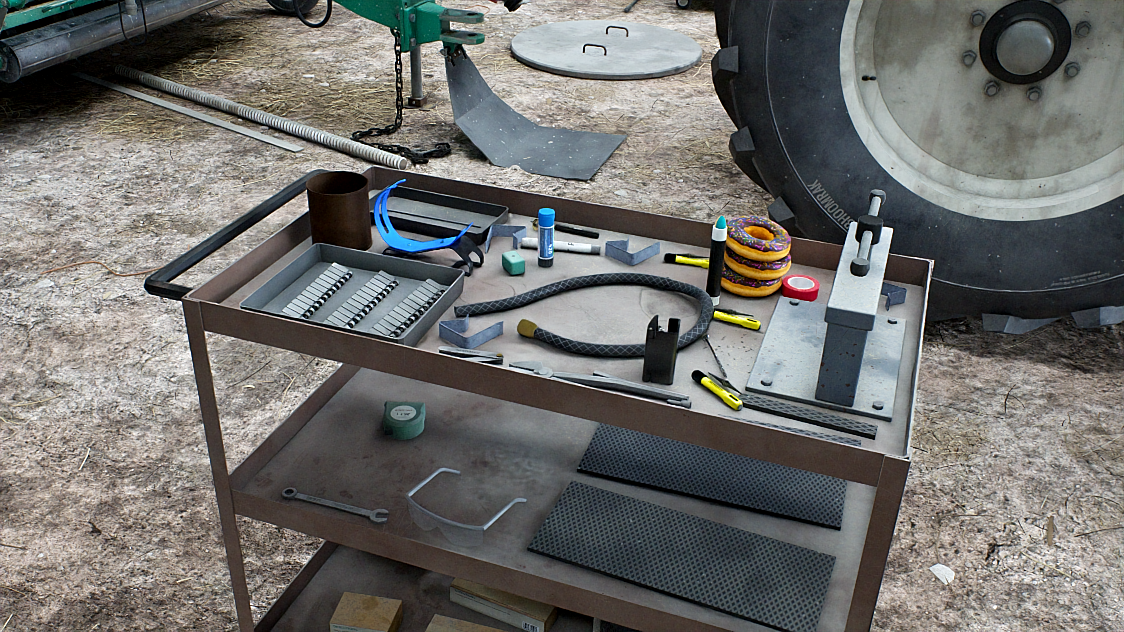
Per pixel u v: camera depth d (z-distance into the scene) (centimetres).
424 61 542.9
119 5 423.9
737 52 283.3
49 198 381.1
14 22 404.2
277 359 292.5
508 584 152.5
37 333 301.0
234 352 295.0
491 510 168.5
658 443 184.0
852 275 136.6
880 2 280.0
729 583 154.8
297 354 295.0
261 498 162.6
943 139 291.0
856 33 283.7
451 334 146.8
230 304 155.7
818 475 177.4
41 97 478.0
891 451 128.6
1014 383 291.9
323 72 522.0
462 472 176.7
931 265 163.0
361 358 141.7
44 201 379.8
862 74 288.9
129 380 281.5
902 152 294.9
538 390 133.7
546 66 530.1
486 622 192.8
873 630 211.2
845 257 141.1
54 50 414.5
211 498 240.7
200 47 553.8
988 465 259.2
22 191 386.9
